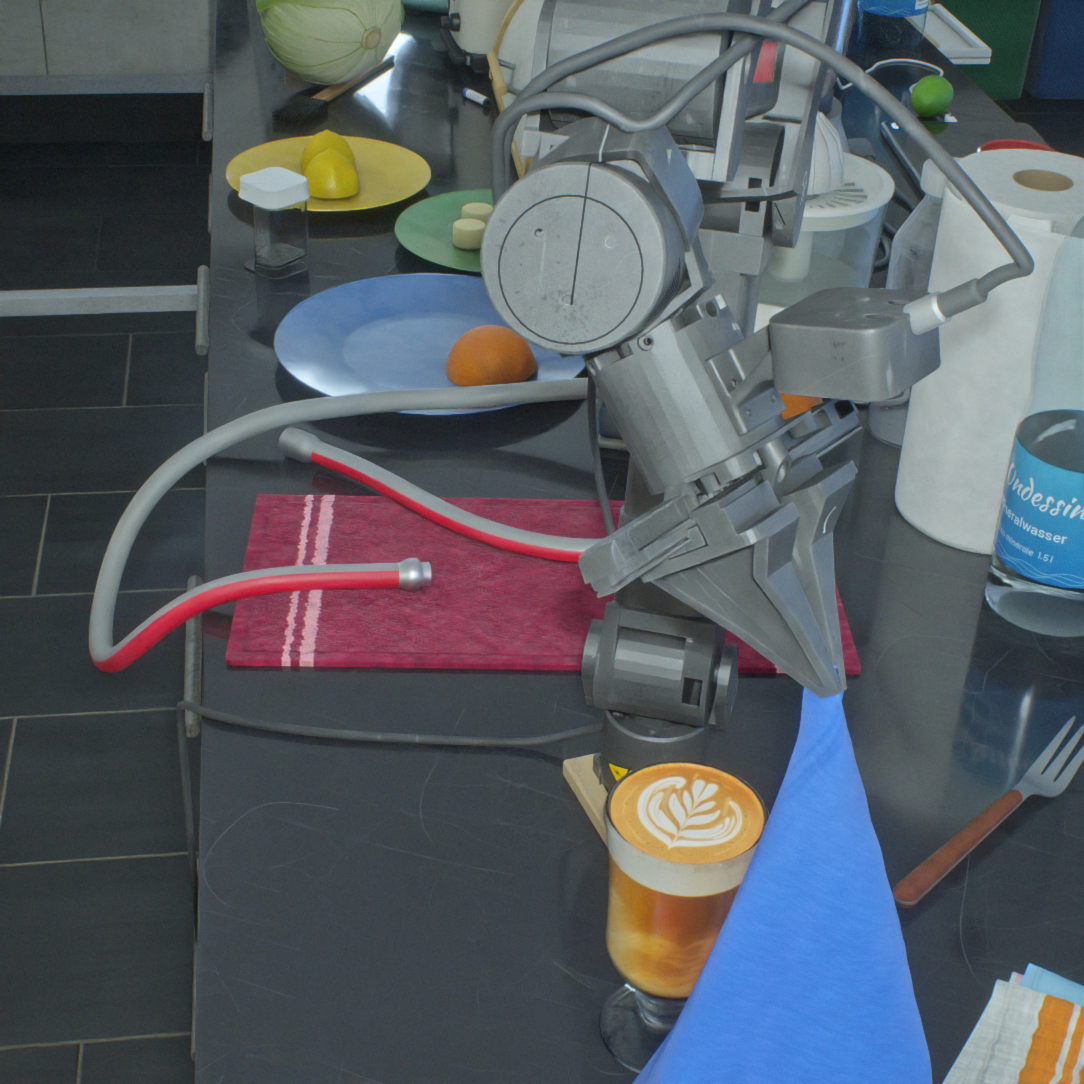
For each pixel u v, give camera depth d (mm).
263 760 1098
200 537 2980
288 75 2182
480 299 1640
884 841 1058
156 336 3596
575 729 1109
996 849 1056
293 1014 928
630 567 631
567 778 1088
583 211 590
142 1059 2052
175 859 2331
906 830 1067
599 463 1109
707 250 889
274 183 1655
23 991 2131
